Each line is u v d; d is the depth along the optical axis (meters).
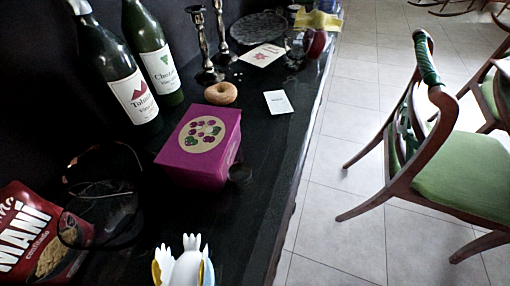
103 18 0.404
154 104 0.433
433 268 0.965
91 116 0.431
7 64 0.299
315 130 1.569
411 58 2.297
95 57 0.314
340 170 1.328
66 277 0.271
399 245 1.032
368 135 1.530
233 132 0.365
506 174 0.753
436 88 0.477
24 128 0.335
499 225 0.688
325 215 1.135
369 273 0.954
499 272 0.952
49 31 0.333
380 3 3.610
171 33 0.581
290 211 0.361
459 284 0.923
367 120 1.637
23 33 0.306
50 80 0.351
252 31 0.843
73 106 0.395
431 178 0.747
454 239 1.048
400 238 1.053
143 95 0.395
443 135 0.539
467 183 0.728
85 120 0.422
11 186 0.216
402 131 0.743
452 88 1.913
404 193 0.756
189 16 0.632
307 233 1.074
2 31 0.286
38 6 0.314
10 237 0.212
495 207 0.675
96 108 0.437
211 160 0.319
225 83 0.550
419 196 0.740
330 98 1.829
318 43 0.626
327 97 1.840
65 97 0.378
